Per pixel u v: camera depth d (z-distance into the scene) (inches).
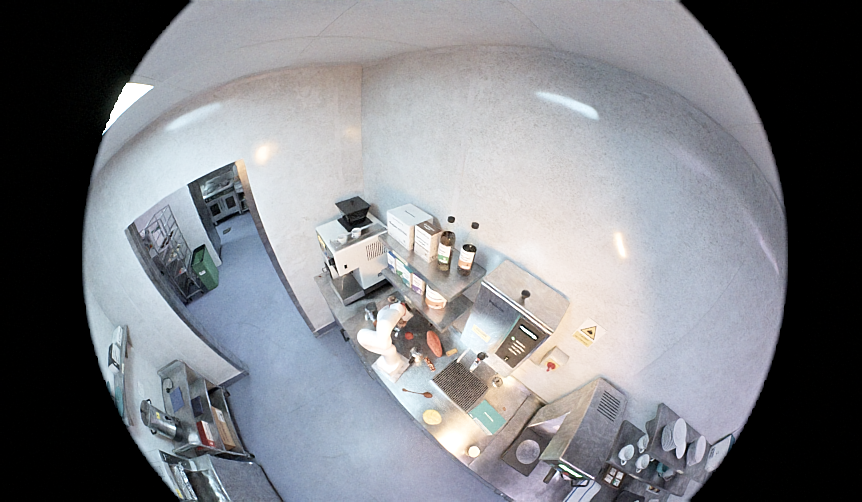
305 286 70.80
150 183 15.77
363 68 42.55
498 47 20.63
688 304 14.59
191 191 74.99
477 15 12.00
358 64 40.62
